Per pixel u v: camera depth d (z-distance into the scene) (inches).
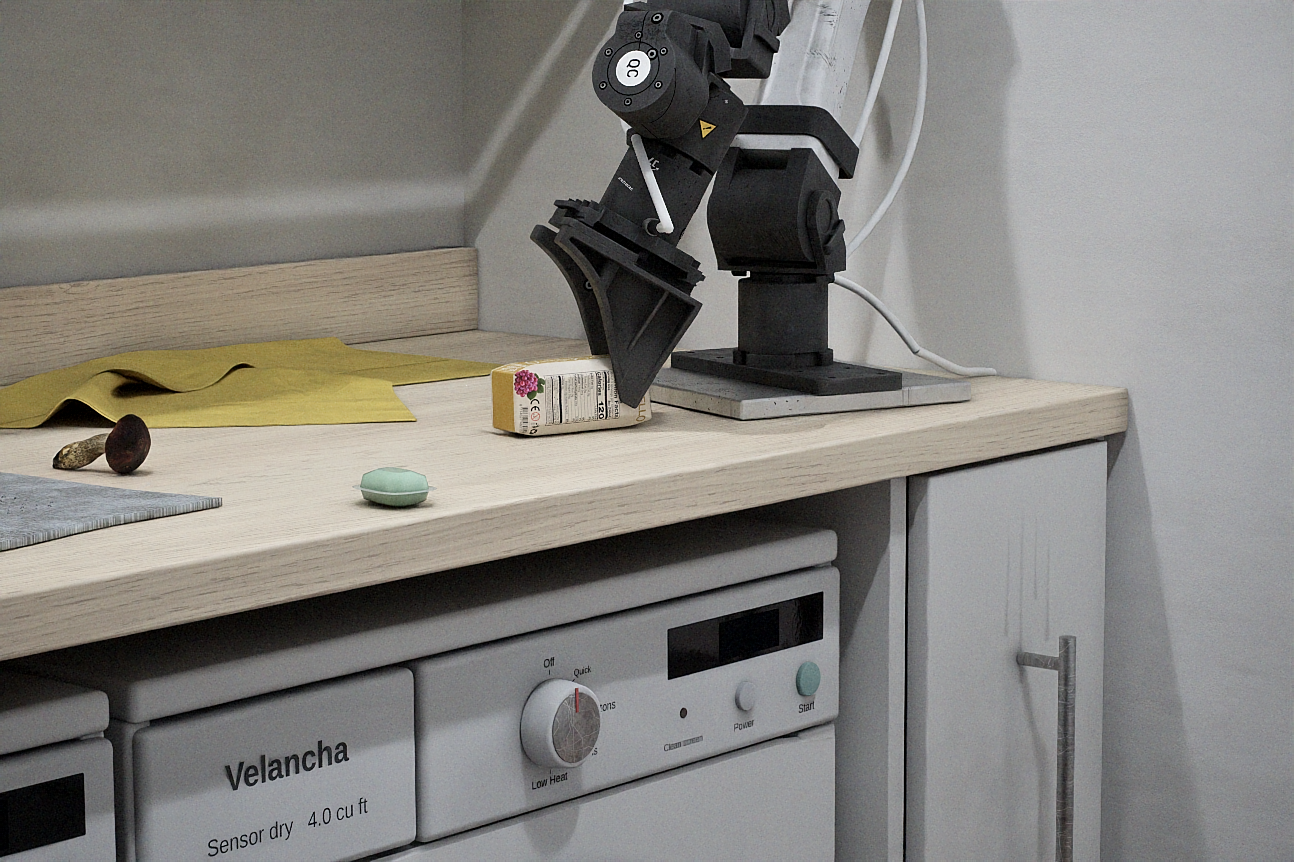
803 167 79.26
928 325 87.99
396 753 65.10
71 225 87.29
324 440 73.84
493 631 67.26
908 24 87.30
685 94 72.88
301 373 83.87
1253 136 80.39
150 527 61.34
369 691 64.30
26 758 57.49
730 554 73.72
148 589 56.95
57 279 87.07
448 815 66.54
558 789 69.31
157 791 59.96
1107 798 85.70
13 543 58.84
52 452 72.01
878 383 78.65
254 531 60.81
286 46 93.10
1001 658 80.13
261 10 92.18
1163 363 82.96
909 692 77.98
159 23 89.15
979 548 78.86
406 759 65.36
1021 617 80.71
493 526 64.17
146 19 88.76
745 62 75.13
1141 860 85.18
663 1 75.82
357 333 95.53
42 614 55.06
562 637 68.99
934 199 87.37
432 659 66.02
